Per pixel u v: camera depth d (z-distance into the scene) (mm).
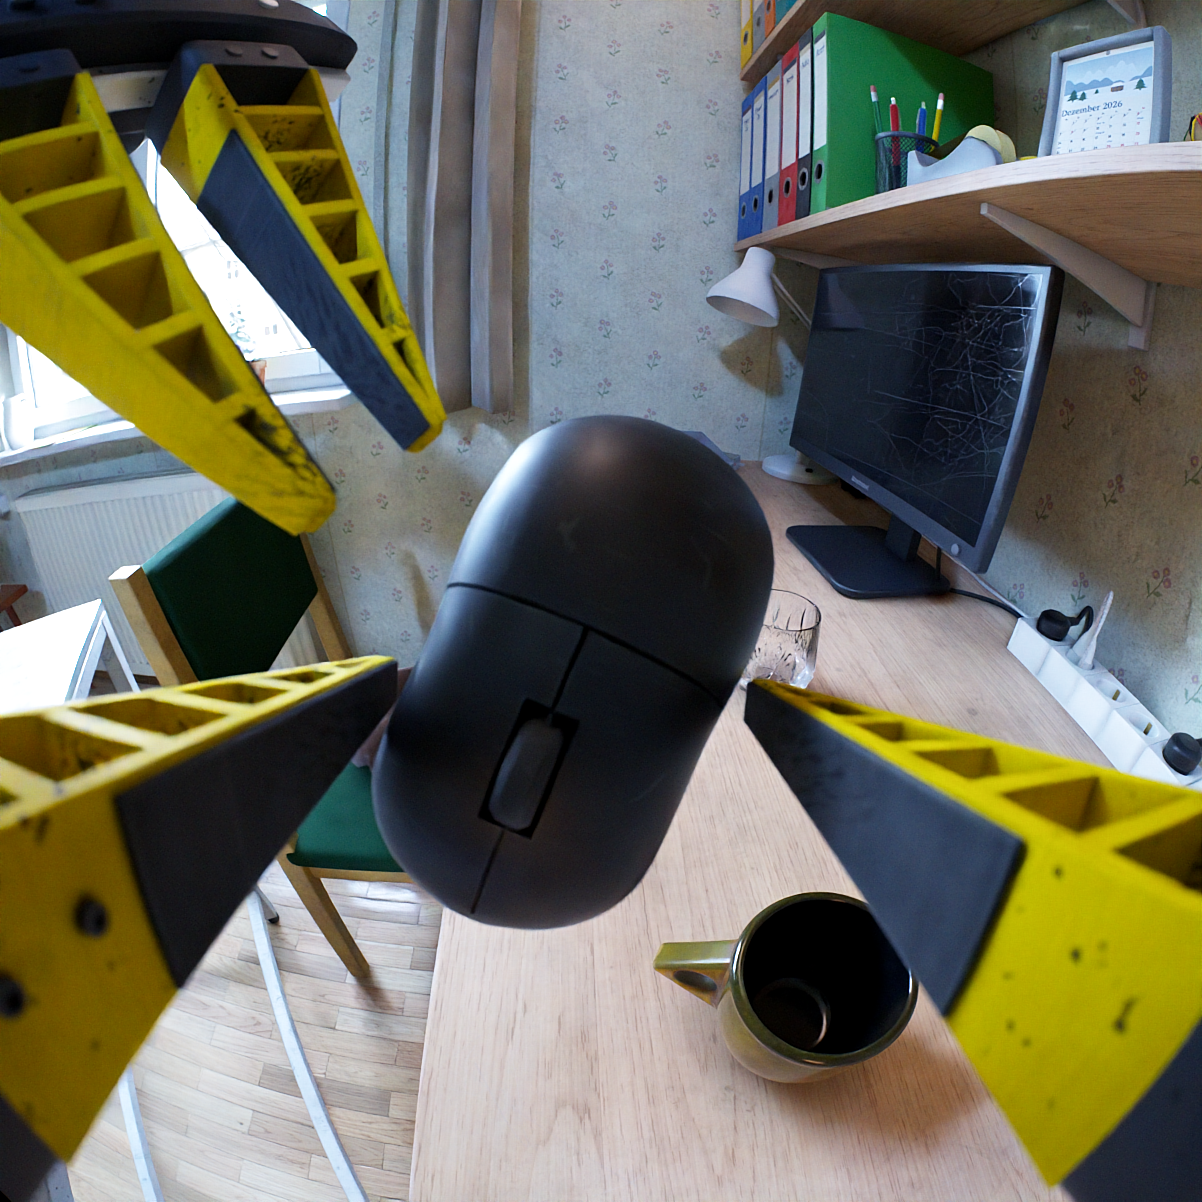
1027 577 617
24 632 441
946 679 496
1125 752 351
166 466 1145
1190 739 293
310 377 1172
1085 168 188
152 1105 444
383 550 1309
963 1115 155
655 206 961
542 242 990
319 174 82
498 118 753
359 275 82
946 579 667
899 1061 194
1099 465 473
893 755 55
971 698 468
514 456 106
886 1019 174
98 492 1038
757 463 1180
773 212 744
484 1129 173
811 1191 138
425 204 886
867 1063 197
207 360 60
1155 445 383
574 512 93
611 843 83
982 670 508
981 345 436
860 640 561
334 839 622
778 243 796
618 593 88
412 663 1479
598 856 82
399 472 1215
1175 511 365
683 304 1067
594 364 1125
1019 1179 109
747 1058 180
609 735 83
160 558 449
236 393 60
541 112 845
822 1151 157
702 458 110
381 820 85
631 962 264
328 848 609
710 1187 147
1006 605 624
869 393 650
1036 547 597
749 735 434
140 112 61
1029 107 411
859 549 746
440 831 81
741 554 100
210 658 509
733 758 411
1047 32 307
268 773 52
